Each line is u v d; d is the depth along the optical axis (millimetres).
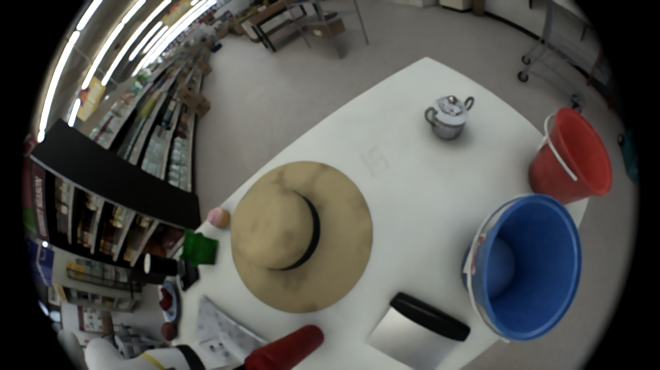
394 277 303
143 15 1887
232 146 1948
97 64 1437
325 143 474
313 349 249
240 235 317
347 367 255
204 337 362
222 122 2339
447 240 292
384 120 437
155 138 1672
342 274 330
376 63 1654
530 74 937
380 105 461
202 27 10346
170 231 1439
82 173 500
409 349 232
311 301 329
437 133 364
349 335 284
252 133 1883
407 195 351
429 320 229
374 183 386
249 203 338
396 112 434
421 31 1697
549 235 135
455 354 198
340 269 334
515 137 291
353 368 251
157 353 166
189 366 197
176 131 2174
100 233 1010
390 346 248
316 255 353
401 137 403
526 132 280
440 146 361
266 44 3092
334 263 341
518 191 258
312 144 488
